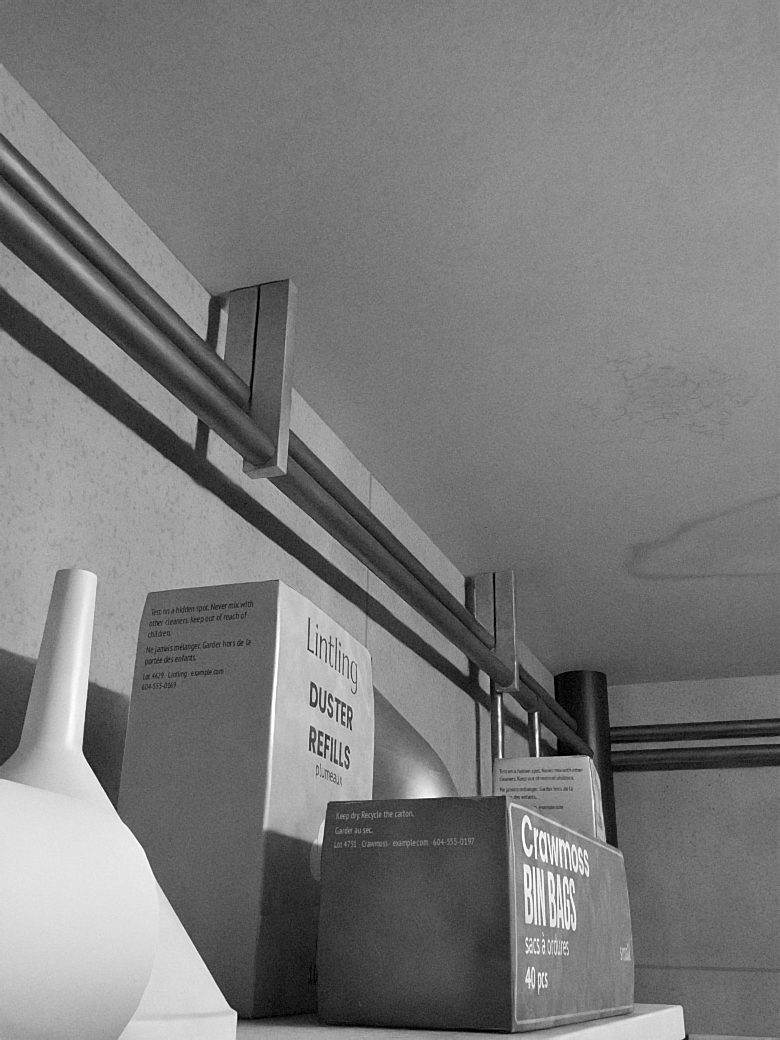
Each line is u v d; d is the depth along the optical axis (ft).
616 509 3.550
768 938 5.061
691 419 2.955
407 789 2.517
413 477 3.346
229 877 1.294
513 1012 1.087
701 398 2.844
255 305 2.376
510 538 3.813
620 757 5.385
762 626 4.738
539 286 2.386
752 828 5.268
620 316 2.491
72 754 0.933
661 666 5.410
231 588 1.457
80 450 1.891
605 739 5.403
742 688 5.541
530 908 1.175
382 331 2.570
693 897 5.246
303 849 1.407
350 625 2.999
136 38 1.767
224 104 1.897
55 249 1.568
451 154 2.002
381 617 3.247
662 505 3.512
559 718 4.664
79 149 2.012
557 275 2.347
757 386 2.780
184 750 1.379
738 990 5.025
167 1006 0.782
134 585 1.998
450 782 2.615
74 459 1.871
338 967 1.171
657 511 3.559
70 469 1.856
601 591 4.338
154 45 1.779
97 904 0.526
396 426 3.027
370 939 1.167
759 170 2.029
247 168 2.049
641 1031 1.552
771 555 3.919
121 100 1.894
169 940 0.846
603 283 2.372
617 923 1.596
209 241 2.260
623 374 2.736
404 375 2.761
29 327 1.799
